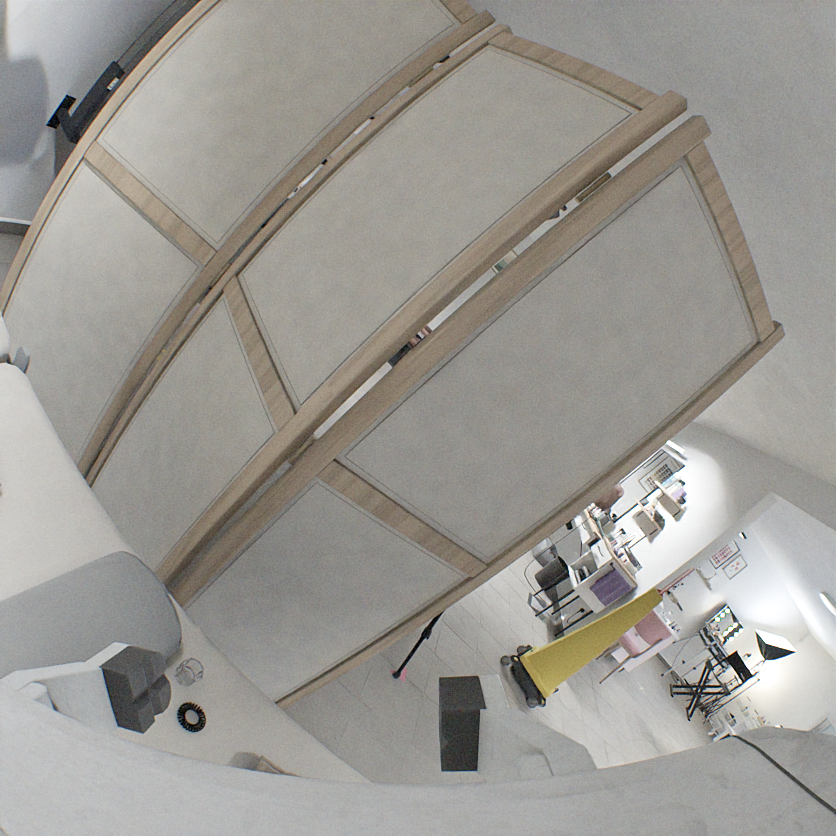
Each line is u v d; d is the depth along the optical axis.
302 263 0.691
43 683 0.059
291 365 0.648
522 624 3.218
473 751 0.081
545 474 0.729
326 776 0.491
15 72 0.597
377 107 0.688
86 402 0.844
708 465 4.061
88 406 0.851
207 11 0.502
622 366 0.649
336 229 0.673
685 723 4.936
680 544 3.425
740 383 2.991
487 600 3.042
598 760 2.487
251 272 0.754
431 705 1.772
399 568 0.776
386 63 0.652
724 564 6.067
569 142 0.523
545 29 1.611
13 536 0.350
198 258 0.758
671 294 0.600
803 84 0.780
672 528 3.707
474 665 2.291
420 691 1.791
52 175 1.260
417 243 0.592
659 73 1.314
